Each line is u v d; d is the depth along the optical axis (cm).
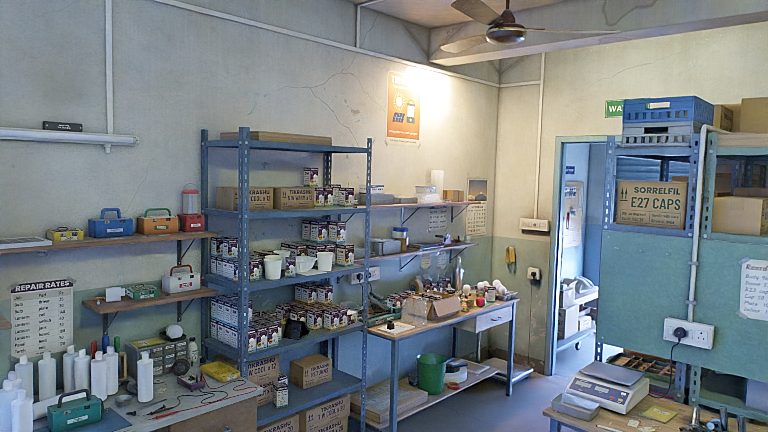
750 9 277.1
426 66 417.4
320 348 357.1
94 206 249.5
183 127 278.3
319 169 347.2
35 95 229.2
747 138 219.1
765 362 214.5
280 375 307.8
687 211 233.1
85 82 243.0
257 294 319.0
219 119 292.9
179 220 269.2
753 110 255.1
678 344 236.0
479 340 483.1
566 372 487.0
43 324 237.4
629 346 250.2
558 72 459.4
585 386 235.8
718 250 224.2
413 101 410.7
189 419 225.8
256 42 306.5
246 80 303.4
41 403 214.7
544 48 366.4
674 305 236.5
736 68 371.7
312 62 336.9
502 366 474.3
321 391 315.5
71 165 241.2
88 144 245.7
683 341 230.6
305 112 335.7
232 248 280.9
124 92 255.7
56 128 233.0
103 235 241.9
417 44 409.6
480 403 416.7
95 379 229.2
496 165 504.0
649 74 410.0
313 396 308.2
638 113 268.3
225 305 282.4
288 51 323.0
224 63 292.7
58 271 240.4
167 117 271.7
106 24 246.7
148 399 231.6
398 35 393.3
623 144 253.8
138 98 260.6
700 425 209.9
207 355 296.3
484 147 487.9
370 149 322.1
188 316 287.7
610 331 256.0
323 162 347.7
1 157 221.9
